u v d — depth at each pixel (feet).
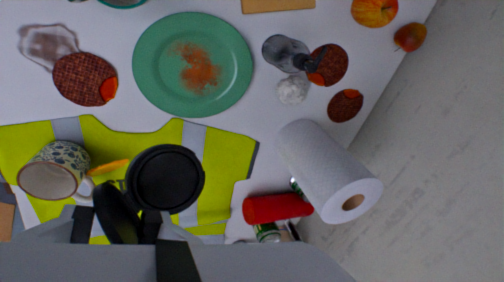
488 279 1.138
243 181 2.022
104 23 1.087
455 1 1.468
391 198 1.753
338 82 1.716
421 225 1.518
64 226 0.315
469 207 1.284
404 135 1.730
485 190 1.226
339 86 1.739
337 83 1.718
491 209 1.186
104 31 1.107
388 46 1.656
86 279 0.208
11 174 1.347
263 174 2.044
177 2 1.133
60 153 1.212
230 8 1.223
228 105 1.503
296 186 2.071
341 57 1.587
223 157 1.798
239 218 2.310
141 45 1.153
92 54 1.137
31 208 1.552
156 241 0.301
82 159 1.323
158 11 1.131
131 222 0.504
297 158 1.542
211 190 1.963
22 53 1.042
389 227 1.727
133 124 1.441
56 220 0.313
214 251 0.322
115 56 1.190
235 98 1.489
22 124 1.221
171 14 1.108
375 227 1.835
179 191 0.611
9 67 1.056
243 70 1.400
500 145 1.190
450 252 1.331
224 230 2.344
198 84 1.403
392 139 1.818
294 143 1.624
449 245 1.343
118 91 1.299
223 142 1.718
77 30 1.067
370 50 1.633
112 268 0.233
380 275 1.718
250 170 1.956
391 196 1.756
